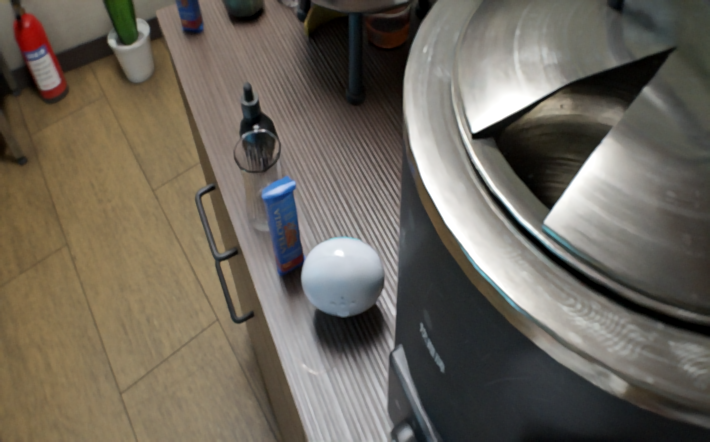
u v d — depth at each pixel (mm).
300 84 841
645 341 246
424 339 377
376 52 884
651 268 253
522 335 267
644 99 292
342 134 778
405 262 390
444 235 289
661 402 235
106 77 2299
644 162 273
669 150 274
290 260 630
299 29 920
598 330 249
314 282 548
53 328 1642
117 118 2157
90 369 1568
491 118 308
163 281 1731
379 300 624
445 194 295
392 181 727
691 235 256
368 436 539
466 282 288
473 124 310
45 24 2174
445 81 348
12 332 1635
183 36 910
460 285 296
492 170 296
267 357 881
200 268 1757
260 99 821
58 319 1659
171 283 1727
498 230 281
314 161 748
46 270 1759
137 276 1743
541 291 260
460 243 277
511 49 333
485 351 301
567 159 529
